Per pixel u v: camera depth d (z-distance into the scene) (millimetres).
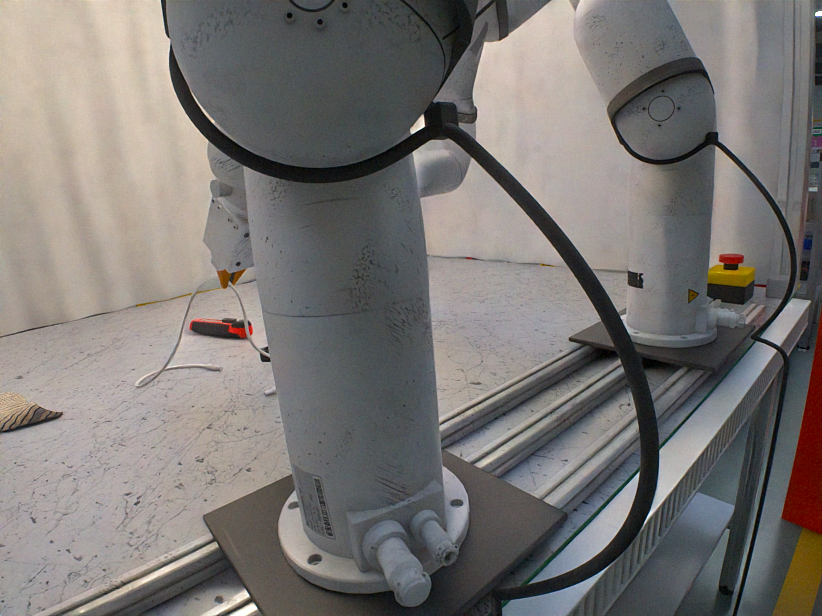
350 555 252
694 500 982
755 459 866
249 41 119
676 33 404
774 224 810
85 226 1094
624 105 436
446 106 162
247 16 117
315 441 236
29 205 1007
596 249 1107
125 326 988
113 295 1154
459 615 225
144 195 1172
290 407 240
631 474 354
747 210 828
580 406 440
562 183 1124
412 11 126
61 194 1059
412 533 246
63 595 276
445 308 889
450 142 777
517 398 484
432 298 976
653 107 425
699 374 473
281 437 464
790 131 707
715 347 514
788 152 717
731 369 521
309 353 221
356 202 223
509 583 267
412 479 248
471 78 657
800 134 696
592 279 131
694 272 515
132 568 299
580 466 343
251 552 275
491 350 650
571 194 1108
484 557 257
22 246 1017
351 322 215
